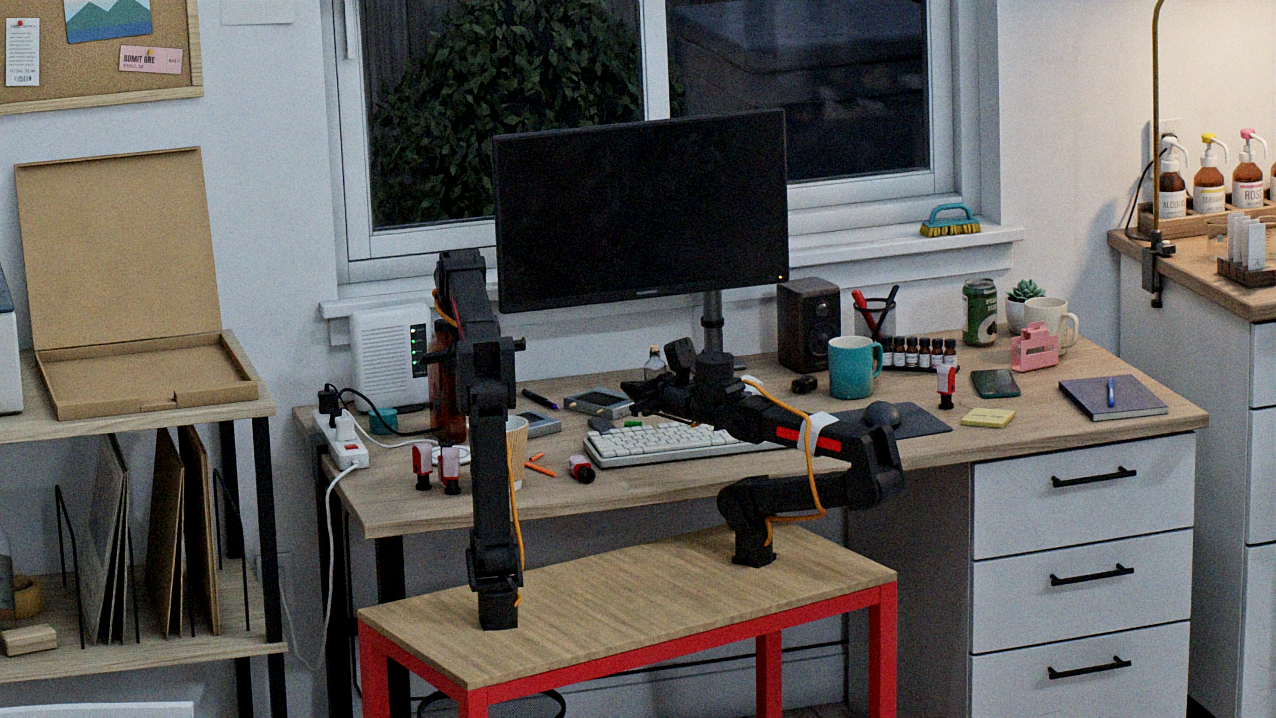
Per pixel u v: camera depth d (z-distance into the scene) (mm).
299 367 5468
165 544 5145
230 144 5382
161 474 5243
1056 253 5617
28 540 5462
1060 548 4980
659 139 5244
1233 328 5118
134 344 5286
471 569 4544
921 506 5193
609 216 5256
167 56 5329
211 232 5405
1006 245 5588
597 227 5257
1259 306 5002
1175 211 5498
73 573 5445
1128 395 5037
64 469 5447
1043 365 5286
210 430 5468
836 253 5517
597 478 4912
